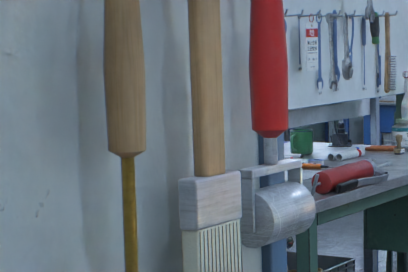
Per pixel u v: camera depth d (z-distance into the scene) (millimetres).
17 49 604
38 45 617
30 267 624
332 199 2697
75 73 645
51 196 635
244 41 800
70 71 642
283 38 760
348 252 5918
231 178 724
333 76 3341
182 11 732
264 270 844
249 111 812
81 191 657
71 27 640
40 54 619
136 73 625
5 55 596
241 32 796
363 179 2827
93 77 659
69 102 643
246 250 822
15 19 601
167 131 727
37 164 623
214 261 714
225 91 783
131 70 623
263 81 757
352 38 3536
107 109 630
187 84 743
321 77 3374
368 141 5247
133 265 647
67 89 640
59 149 638
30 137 617
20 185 613
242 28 797
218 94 707
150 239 719
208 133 700
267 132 766
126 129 627
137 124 630
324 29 3370
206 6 689
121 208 691
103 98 669
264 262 843
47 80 626
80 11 646
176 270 746
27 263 621
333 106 3857
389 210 3546
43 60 622
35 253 627
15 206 610
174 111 732
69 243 651
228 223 726
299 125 3658
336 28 3437
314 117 3743
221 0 771
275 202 760
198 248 698
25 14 607
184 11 734
